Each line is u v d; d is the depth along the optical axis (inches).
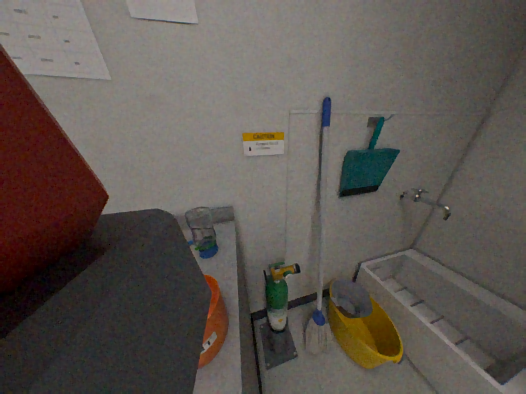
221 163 17.89
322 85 17.22
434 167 29.36
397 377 25.99
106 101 12.94
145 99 13.58
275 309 22.56
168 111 14.40
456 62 20.72
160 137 15.12
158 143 15.29
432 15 17.21
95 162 14.55
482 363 26.43
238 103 15.70
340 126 19.98
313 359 28.68
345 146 21.56
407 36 17.45
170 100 14.09
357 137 21.46
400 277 41.59
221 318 7.22
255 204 21.73
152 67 12.82
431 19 17.37
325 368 27.45
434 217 36.10
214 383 6.37
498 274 27.97
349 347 27.55
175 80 13.58
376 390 24.73
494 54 21.88
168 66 13.06
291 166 20.56
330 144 20.74
